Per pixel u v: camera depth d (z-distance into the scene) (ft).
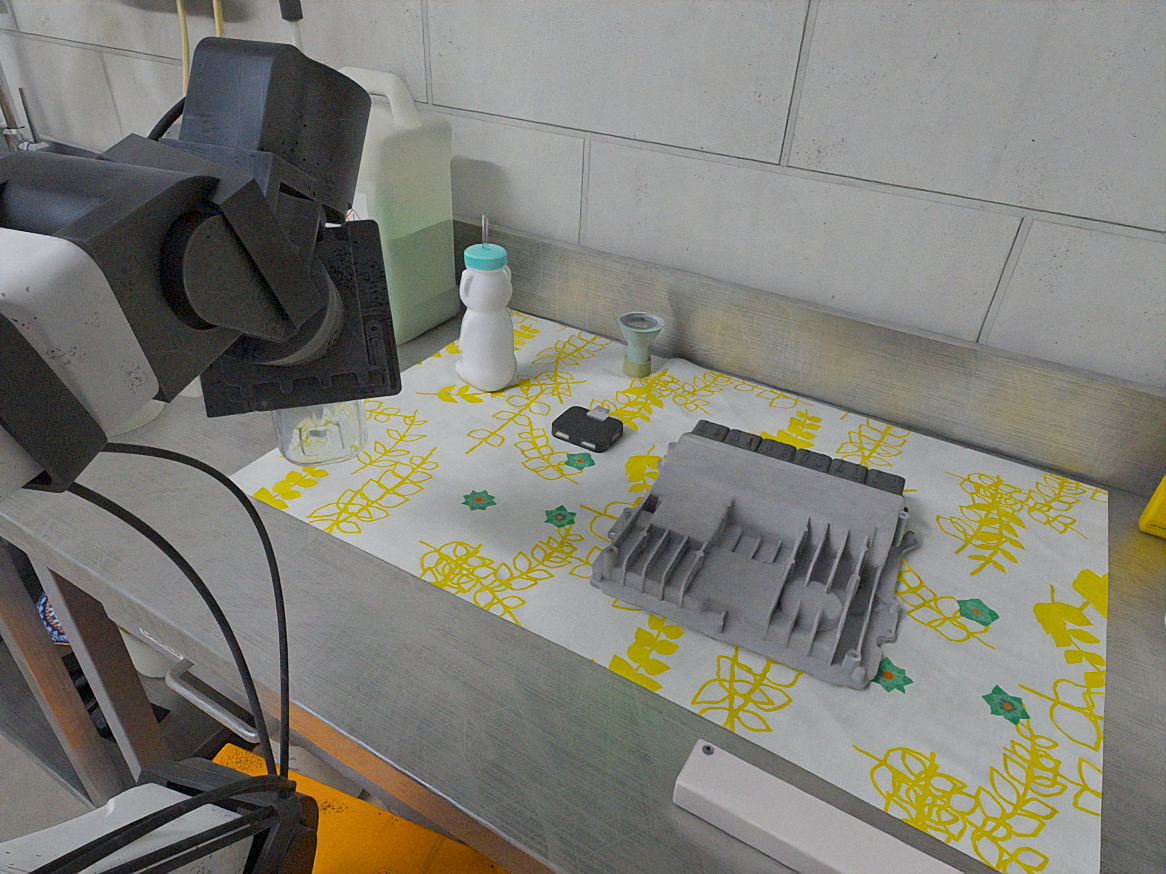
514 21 2.740
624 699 1.638
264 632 1.748
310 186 0.992
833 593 1.794
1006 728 1.616
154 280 0.749
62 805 4.424
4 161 0.791
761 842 1.360
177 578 1.877
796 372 2.740
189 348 0.812
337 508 2.122
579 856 1.356
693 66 2.495
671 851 1.371
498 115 2.952
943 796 1.480
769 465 2.142
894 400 2.601
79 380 0.699
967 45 2.096
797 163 2.468
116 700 3.030
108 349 0.714
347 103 1.018
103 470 2.223
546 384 2.750
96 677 2.937
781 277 2.673
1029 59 2.041
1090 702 1.682
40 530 1.999
